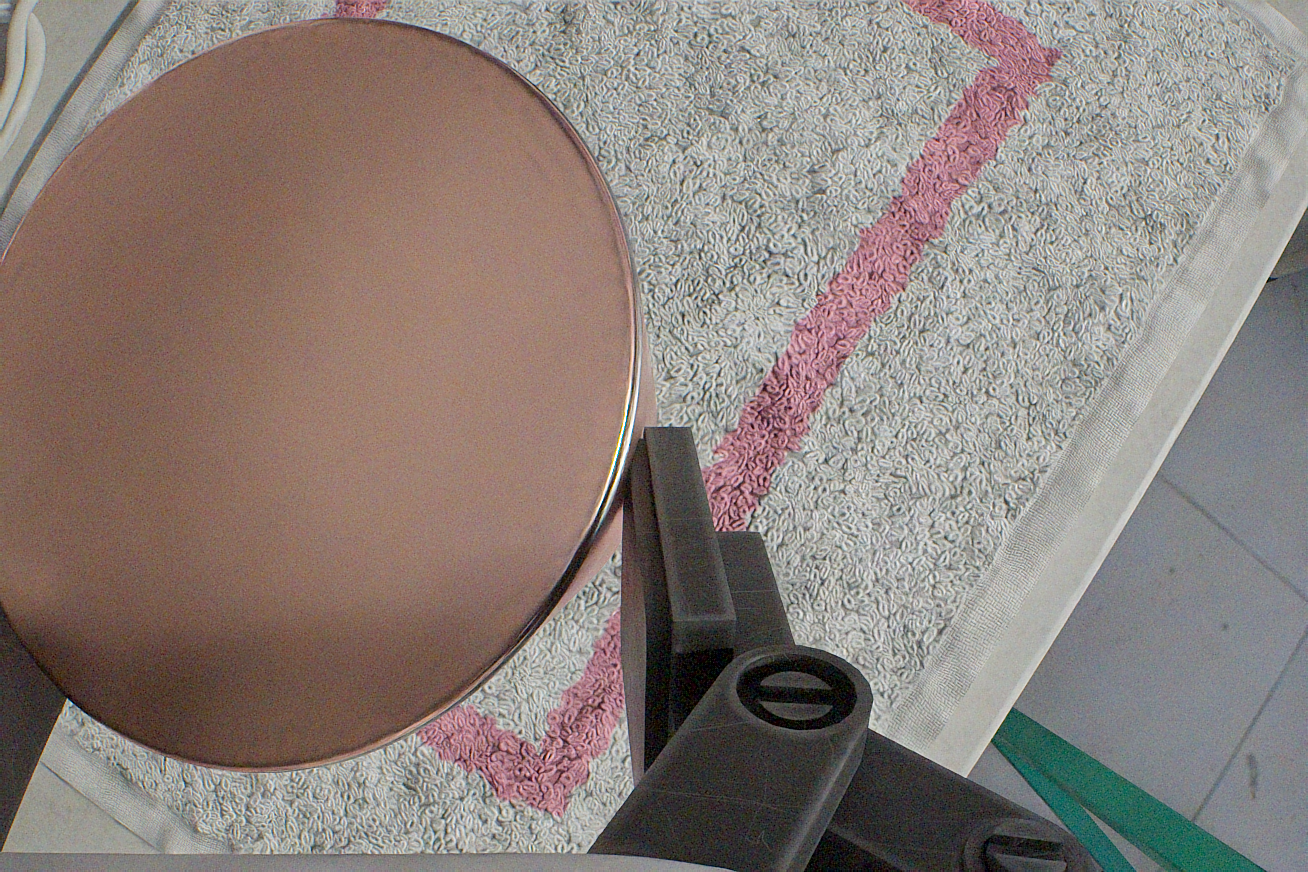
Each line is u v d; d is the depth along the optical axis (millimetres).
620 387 91
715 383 183
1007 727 798
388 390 88
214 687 91
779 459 188
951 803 82
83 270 80
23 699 96
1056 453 194
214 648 90
